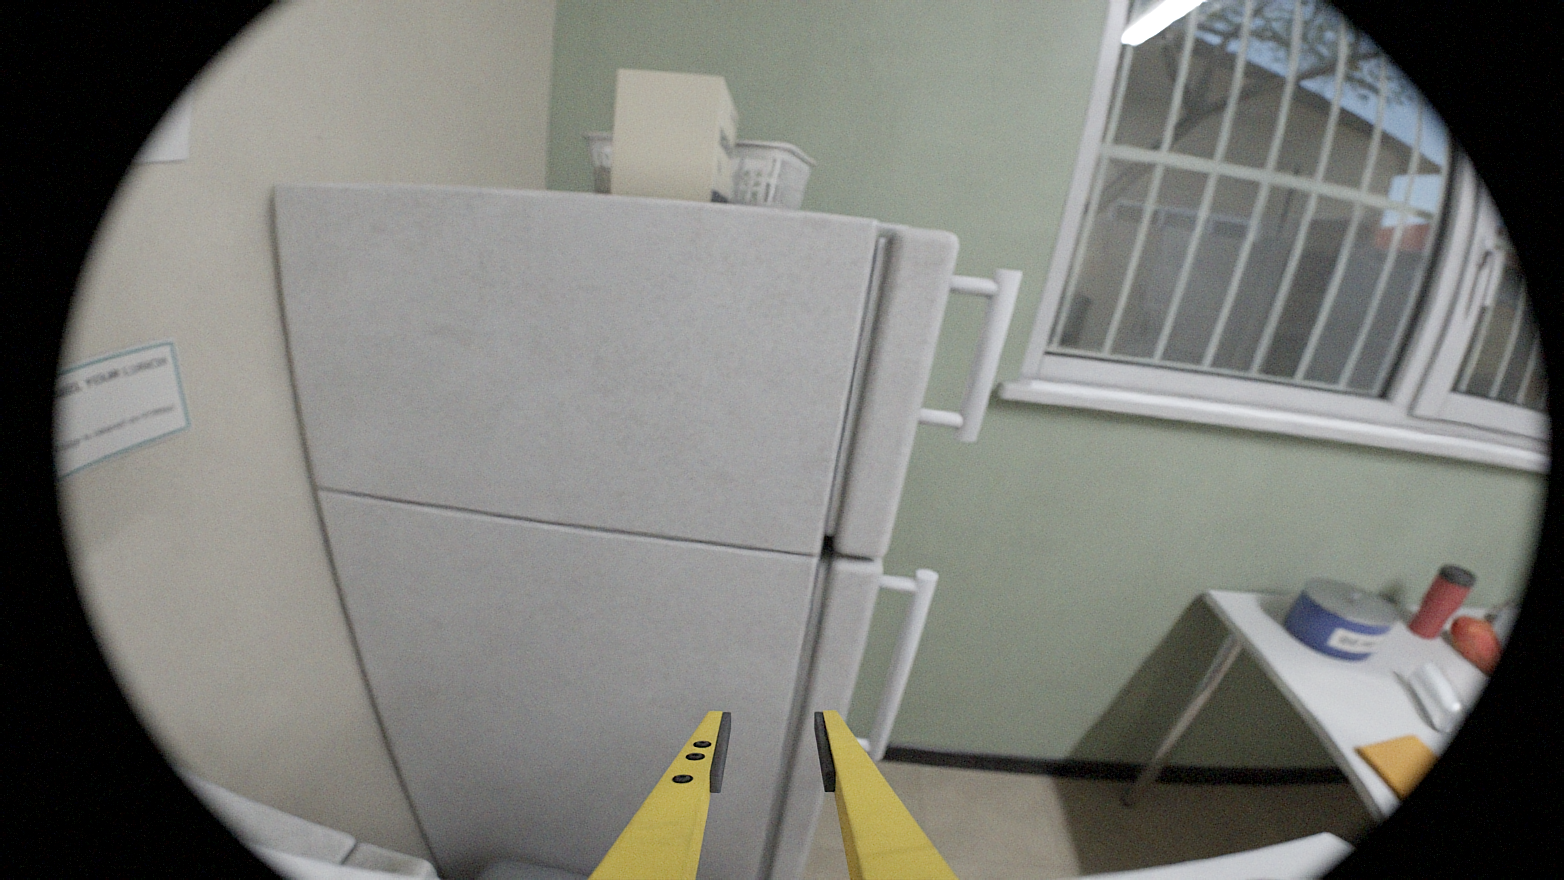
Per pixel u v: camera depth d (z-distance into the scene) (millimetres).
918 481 1216
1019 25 886
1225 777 1476
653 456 584
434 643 714
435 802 863
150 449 453
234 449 544
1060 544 1246
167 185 413
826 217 486
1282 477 1146
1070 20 875
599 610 666
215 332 501
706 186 557
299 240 526
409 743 805
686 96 524
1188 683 1369
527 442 590
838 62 933
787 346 530
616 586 651
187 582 501
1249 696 1373
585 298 528
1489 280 948
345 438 607
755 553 619
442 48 701
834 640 654
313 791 675
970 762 1507
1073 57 898
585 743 761
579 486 604
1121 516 1209
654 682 703
